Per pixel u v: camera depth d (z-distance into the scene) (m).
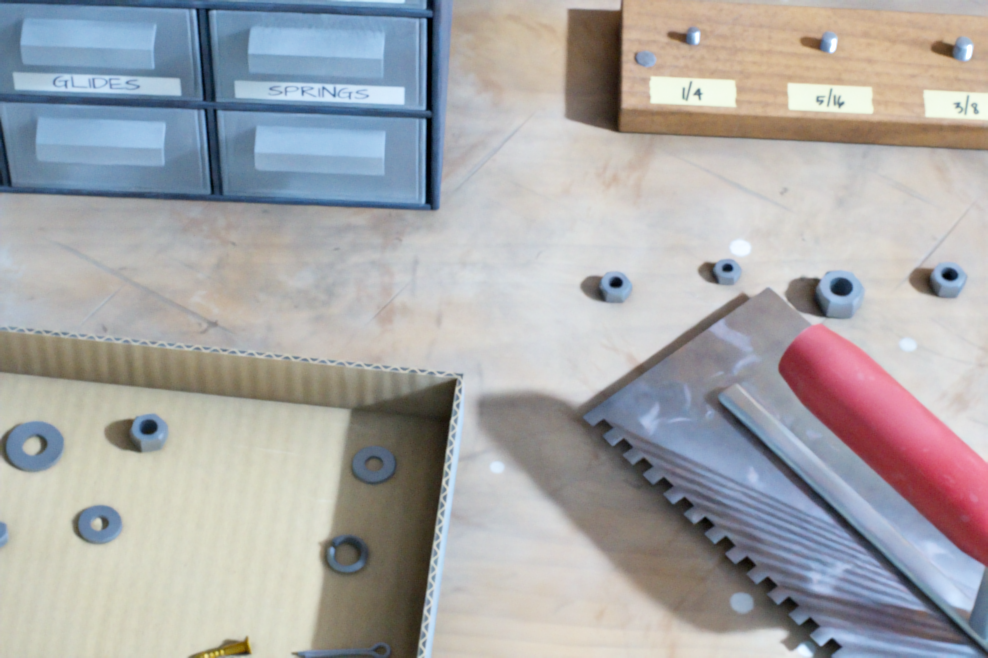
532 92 1.339
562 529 1.195
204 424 1.218
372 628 1.160
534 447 1.220
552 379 1.241
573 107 1.334
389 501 1.197
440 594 1.175
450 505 1.183
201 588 1.169
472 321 1.259
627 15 1.344
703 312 1.264
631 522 1.198
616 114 1.332
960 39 1.328
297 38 1.243
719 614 1.172
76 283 1.267
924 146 1.323
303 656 1.151
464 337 1.253
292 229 1.287
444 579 1.179
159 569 1.174
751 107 1.311
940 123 1.310
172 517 1.190
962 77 1.326
